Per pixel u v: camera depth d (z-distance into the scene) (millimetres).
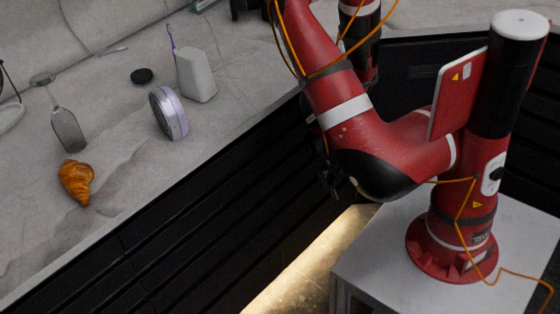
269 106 1314
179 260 1370
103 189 1143
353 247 1201
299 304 1923
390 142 905
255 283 1785
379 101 1753
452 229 1046
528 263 1132
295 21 914
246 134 1369
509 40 747
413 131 926
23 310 1037
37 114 1367
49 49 1451
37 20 1387
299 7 914
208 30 1616
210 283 1551
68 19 1452
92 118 1335
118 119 1323
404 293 1104
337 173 1366
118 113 1341
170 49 1552
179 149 1219
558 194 1861
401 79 1687
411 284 1118
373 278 1136
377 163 896
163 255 1351
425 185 1321
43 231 1068
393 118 1810
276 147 1471
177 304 1470
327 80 908
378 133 907
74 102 1393
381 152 897
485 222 1022
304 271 2026
